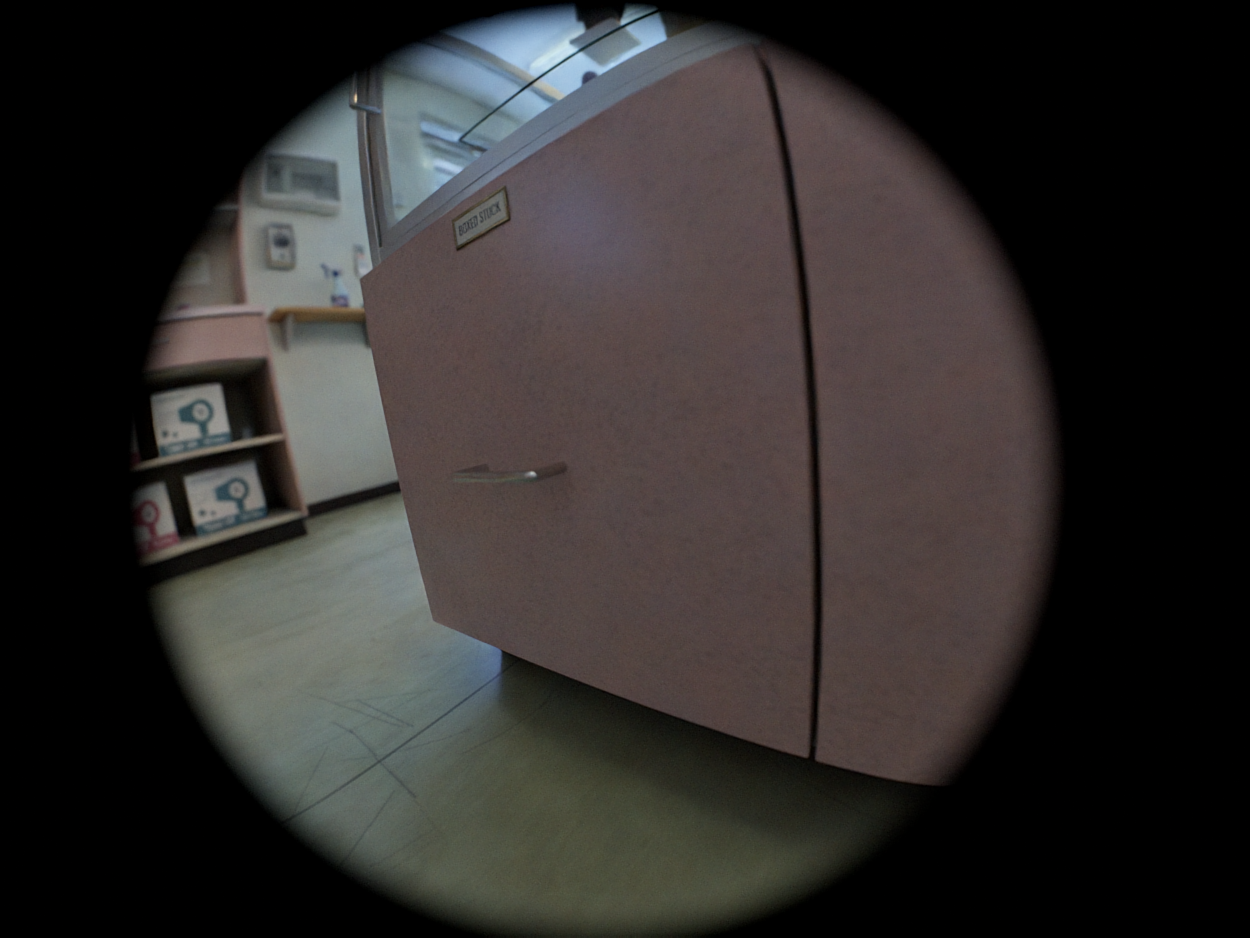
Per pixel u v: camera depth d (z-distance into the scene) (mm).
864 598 208
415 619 715
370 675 556
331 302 1768
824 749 239
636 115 216
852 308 181
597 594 326
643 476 274
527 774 368
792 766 332
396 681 537
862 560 204
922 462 179
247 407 1598
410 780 370
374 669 570
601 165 237
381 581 918
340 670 574
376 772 381
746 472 232
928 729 198
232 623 766
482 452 371
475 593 436
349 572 1006
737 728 275
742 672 263
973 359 157
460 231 321
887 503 192
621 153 228
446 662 572
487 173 316
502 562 393
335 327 1898
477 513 398
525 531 361
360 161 423
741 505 238
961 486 170
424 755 402
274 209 1619
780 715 253
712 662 275
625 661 325
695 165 206
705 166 203
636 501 282
